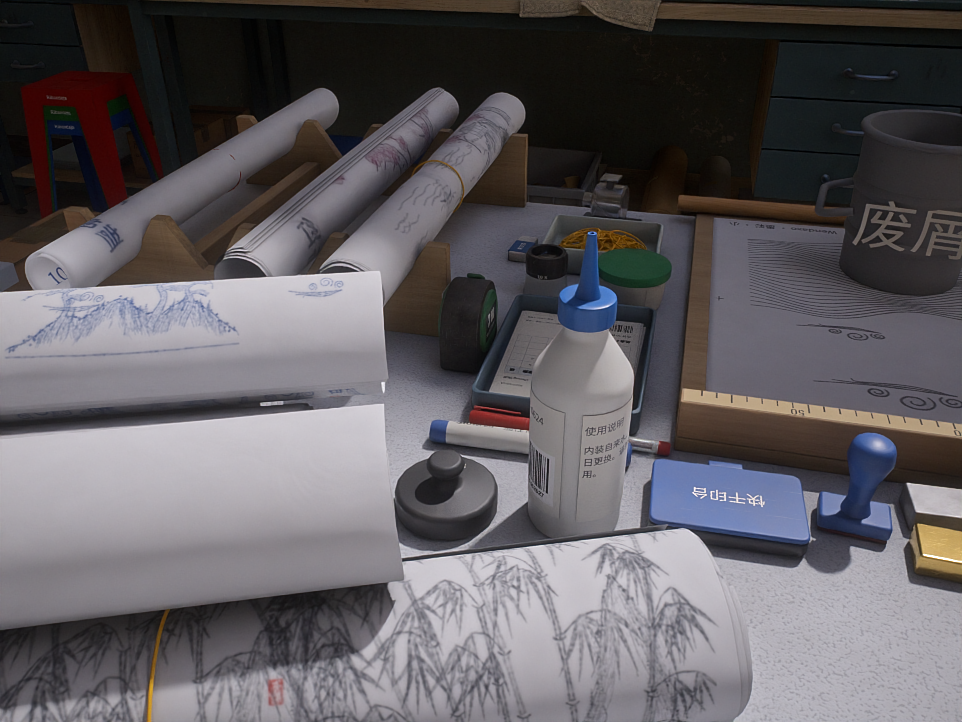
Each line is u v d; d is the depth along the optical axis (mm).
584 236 844
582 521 493
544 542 413
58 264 665
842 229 891
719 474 538
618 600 365
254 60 3055
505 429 580
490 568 380
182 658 341
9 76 2752
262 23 3042
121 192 2532
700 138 2862
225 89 3214
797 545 489
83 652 341
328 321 450
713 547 503
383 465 342
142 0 2242
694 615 362
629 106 2867
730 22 1912
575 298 444
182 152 2733
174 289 460
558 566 380
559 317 450
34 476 330
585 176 2572
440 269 688
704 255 837
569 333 451
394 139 888
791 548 490
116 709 329
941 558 473
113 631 350
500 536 512
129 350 435
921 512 506
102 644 345
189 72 3215
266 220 682
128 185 2861
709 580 373
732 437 566
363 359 451
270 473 337
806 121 1974
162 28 2528
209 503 329
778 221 913
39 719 325
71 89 2392
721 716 366
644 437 598
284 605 361
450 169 802
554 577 374
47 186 2547
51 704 328
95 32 2691
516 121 1007
